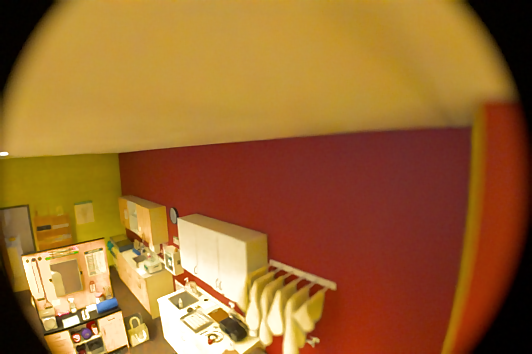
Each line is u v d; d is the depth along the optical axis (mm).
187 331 2973
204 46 310
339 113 920
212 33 275
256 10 230
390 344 1782
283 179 2411
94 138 1569
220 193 3198
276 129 1483
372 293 1872
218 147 3124
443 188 1467
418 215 1591
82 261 3389
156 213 4345
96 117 783
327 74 444
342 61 376
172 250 4226
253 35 285
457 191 1409
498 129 567
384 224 1766
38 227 4911
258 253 2572
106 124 965
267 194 2589
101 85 438
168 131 1394
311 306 1881
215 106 718
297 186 2298
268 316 2039
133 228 5341
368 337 1917
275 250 2591
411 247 1639
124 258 5058
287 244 2462
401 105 751
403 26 255
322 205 2128
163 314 3572
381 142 1724
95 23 223
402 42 298
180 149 3849
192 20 242
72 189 5659
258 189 2679
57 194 5409
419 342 1618
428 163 1518
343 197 1980
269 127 1355
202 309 3404
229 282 2696
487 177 601
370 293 1884
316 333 2306
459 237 1417
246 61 371
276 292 2206
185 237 3336
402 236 1679
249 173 2757
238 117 957
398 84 504
